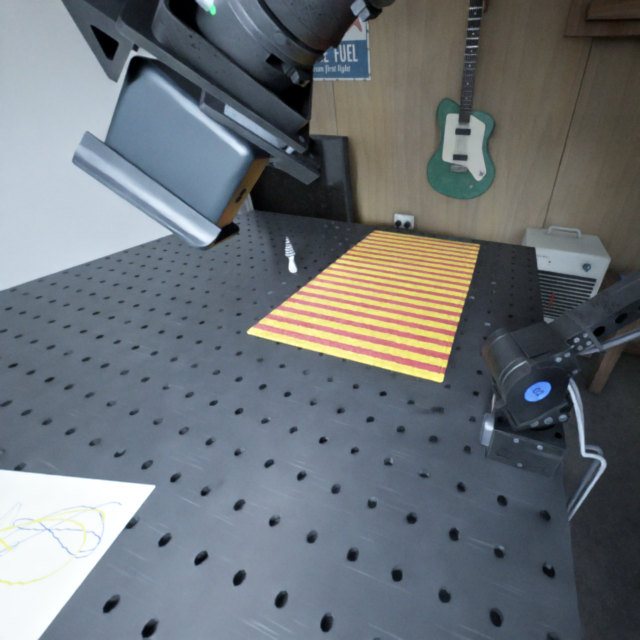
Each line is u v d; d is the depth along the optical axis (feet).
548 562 1.018
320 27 0.513
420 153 5.151
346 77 4.939
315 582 0.958
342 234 3.716
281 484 1.207
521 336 1.100
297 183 5.213
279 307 2.275
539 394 1.047
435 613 0.906
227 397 1.565
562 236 4.557
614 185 4.455
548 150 4.513
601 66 3.870
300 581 0.960
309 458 1.301
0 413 1.448
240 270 2.808
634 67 3.775
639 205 4.474
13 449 1.300
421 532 1.081
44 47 2.385
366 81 4.876
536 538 1.075
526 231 4.747
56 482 1.189
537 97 4.244
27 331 1.974
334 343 1.937
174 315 2.171
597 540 3.131
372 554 1.023
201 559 1.029
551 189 4.757
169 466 1.256
